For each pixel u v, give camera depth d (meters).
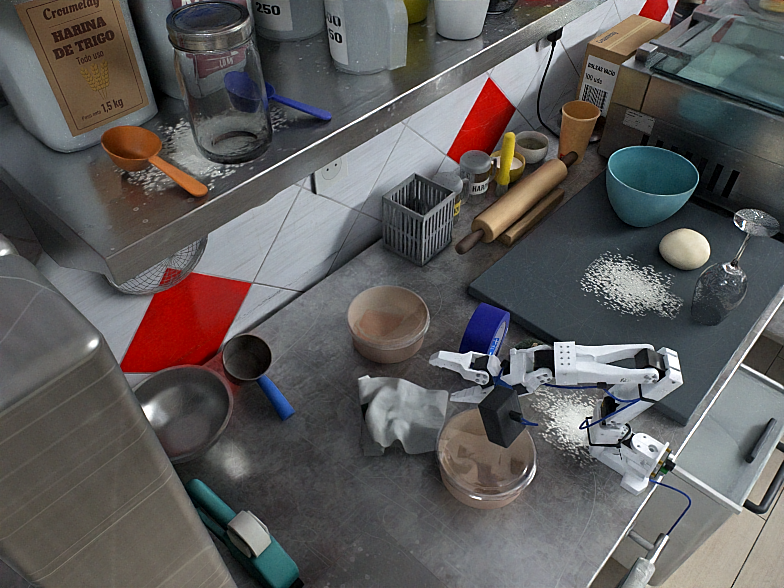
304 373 1.121
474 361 0.920
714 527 1.266
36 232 0.789
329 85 0.726
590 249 1.309
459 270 1.302
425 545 0.908
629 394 0.901
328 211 1.237
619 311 1.189
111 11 0.584
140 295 0.987
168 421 1.047
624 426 0.956
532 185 1.387
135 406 0.087
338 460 1.002
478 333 1.047
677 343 1.135
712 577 1.697
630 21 1.670
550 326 1.163
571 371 0.827
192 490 0.879
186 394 1.063
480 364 0.891
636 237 1.335
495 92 1.488
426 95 0.745
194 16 0.544
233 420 1.054
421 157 1.389
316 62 0.766
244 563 0.855
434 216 1.244
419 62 0.765
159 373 1.036
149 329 1.037
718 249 1.308
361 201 1.303
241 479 0.980
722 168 1.367
